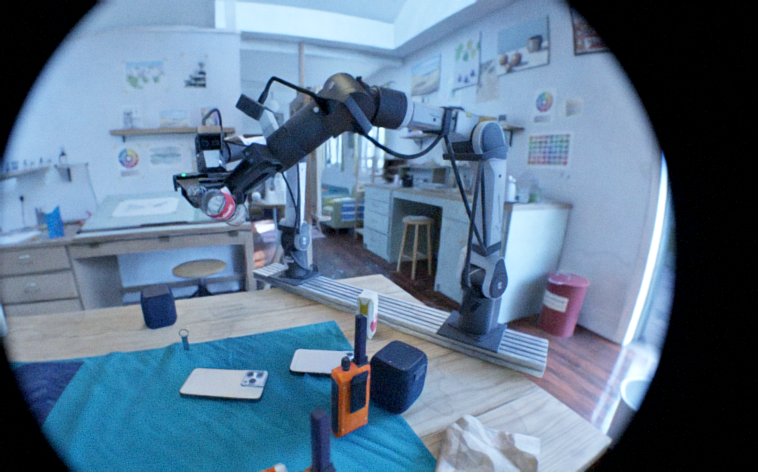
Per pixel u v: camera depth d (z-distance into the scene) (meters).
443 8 2.704
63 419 0.412
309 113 0.404
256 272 1.021
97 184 2.193
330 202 5.123
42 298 1.580
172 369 0.557
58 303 1.623
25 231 1.705
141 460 0.368
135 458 0.370
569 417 0.435
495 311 0.631
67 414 0.425
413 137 3.688
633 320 1.745
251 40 3.322
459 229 2.370
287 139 0.418
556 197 2.240
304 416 0.467
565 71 1.992
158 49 2.080
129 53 2.016
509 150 2.613
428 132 0.484
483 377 0.550
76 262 1.657
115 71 2.019
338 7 3.265
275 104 5.821
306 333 0.704
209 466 0.372
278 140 0.421
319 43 3.535
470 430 0.406
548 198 2.308
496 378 0.545
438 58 3.295
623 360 1.631
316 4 3.186
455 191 2.457
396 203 3.368
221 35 2.201
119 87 2.062
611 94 1.696
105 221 1.788
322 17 3.270
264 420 0.456
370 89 0.406
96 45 1.908
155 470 0.356
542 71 2.176
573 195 2.103
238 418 0.455
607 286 1.911
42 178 2.027
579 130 1.985
